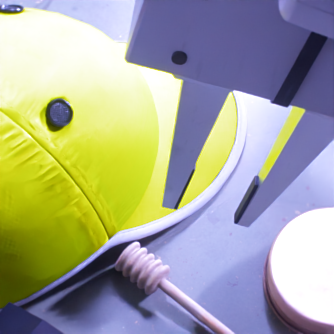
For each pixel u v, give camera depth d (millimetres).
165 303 516
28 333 426
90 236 490
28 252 471
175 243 535
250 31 331
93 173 474
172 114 541
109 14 626
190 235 537
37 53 465
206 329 507
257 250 531
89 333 507
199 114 395
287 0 254
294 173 419
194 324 509
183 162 422
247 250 531
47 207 463
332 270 499
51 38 475
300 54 333
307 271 500
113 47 506
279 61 341
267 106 583
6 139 447
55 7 631
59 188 463
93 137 470
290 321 501
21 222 460
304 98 354
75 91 465
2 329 439
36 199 459
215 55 342
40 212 462
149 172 517
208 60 344
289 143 403
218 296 517
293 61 340
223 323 508
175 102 546
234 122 561
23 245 467
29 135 451
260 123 577
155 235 538
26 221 461
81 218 478
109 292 520
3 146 447
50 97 457
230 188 553
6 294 487
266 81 349
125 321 511
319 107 357
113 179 485
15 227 460
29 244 468
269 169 421
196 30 333
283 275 499
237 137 559
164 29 334
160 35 337
